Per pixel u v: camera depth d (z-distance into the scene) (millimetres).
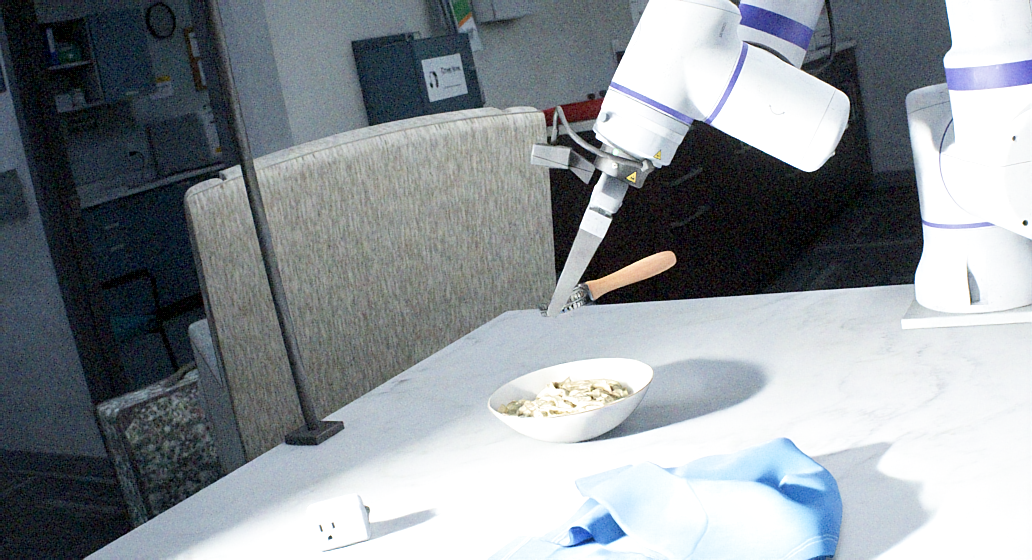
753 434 1117
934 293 1336
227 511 1204
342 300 1957
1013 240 1279
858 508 896
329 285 1933
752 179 4245
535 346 1649
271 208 1824
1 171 3523
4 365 3854
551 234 2126
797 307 1555
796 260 4888
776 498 851
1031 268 1277
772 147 1145
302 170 1824
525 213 2076
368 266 1955
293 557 1043
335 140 1871
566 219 3553
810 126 1116
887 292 1528
